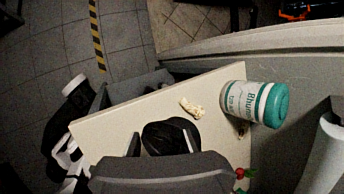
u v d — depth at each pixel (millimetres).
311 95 286
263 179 498
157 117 264
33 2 383
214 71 364
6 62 275
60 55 611
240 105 308
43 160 446
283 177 402
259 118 272
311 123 295
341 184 190
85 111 608
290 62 317
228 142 414
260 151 481
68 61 655
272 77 374
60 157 393
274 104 241
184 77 806
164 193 60
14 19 244
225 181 83
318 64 255
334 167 145
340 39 187
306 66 283
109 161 74
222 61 523
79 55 705
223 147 401
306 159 315
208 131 354
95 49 775
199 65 651
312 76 275
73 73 683
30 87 451
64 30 610
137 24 953
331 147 156
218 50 504
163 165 81
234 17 1461
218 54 530
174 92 286
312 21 265
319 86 263
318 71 259
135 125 236
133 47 952
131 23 923
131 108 231
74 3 624
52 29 546
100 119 194
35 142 430
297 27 274
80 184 224
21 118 369
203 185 68
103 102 380
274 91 254
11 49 305
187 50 673
